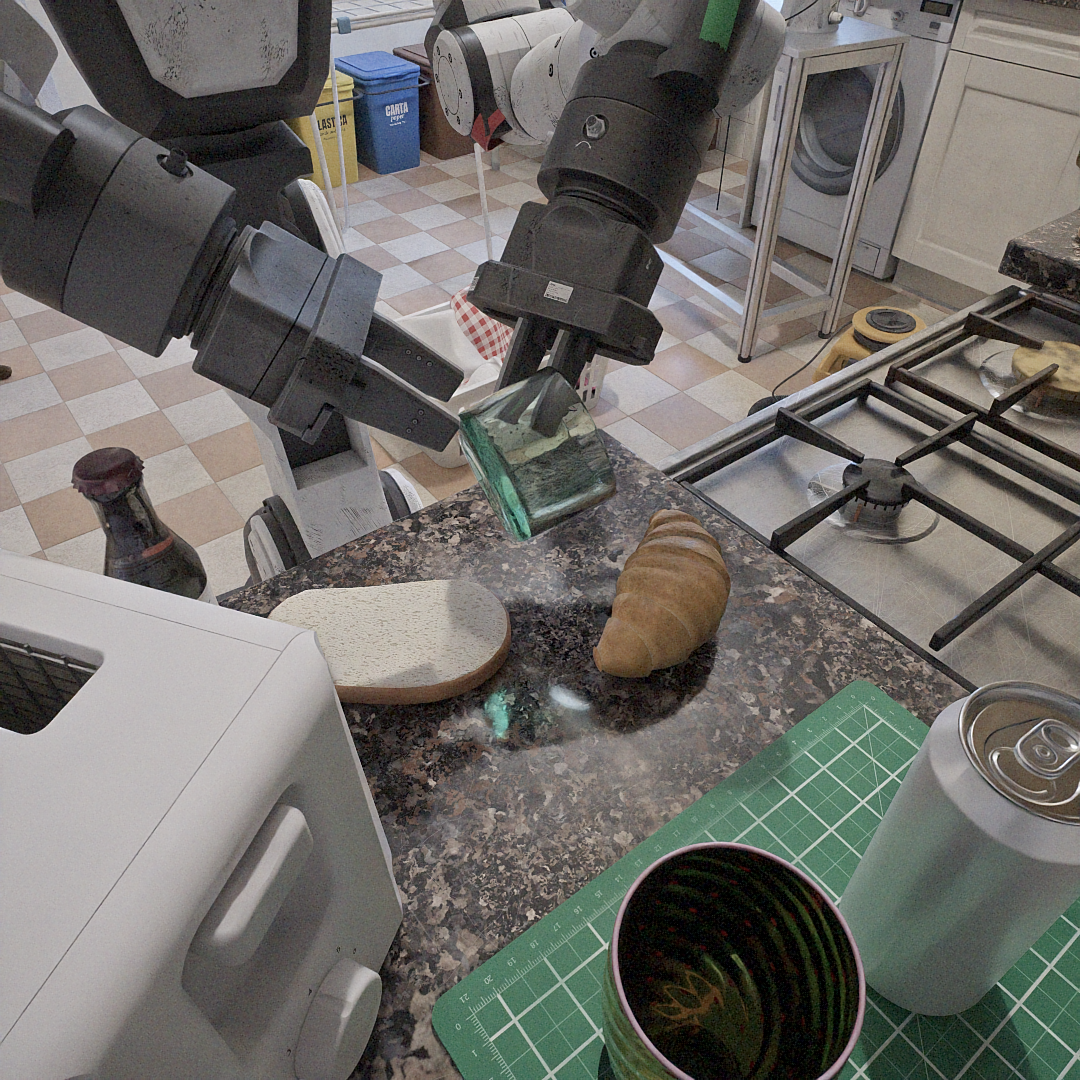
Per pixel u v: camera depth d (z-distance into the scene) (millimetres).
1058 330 903
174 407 2312
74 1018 189
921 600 612
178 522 1961
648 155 459
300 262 412
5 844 219
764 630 524
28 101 357
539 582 555
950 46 2377
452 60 670
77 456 2148
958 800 276
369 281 435
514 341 496
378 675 478
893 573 632
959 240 2544
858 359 1880
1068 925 389
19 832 221
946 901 299
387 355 451
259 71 700
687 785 445
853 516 676
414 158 3659
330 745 270
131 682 257
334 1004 301
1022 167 2319
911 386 807
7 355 2516
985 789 270
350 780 292
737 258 3008
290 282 395
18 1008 190
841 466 725
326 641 497
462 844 421
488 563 568
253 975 294
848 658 508
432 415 422
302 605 518
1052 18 2119
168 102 688
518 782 446
